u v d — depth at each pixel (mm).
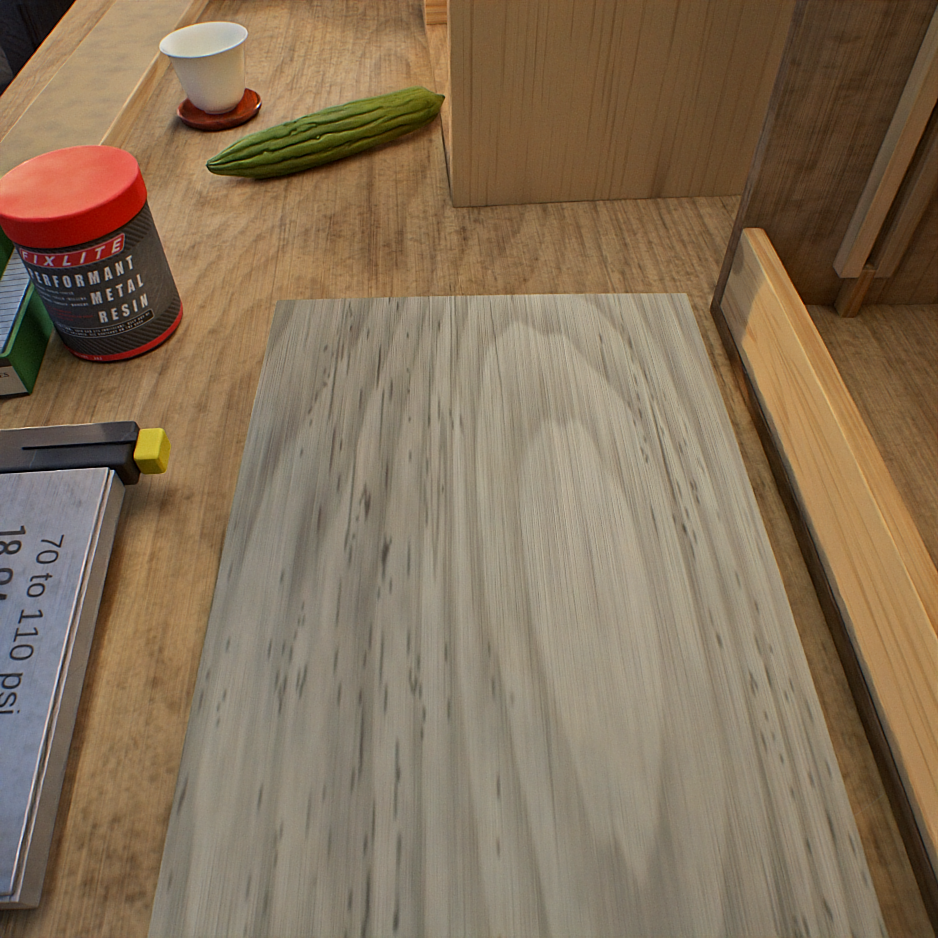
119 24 724
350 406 368
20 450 337
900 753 262
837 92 337
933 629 244
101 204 361
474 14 427
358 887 234
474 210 523
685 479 337
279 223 517
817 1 306
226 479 373
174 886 234
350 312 414
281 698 275
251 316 453
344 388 376
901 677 262
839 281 421
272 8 791
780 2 431
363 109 552
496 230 506
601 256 486
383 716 270
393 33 735
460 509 328
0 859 234
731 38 447
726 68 461
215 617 296
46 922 249
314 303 420
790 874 233
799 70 329
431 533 320
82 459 333
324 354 393
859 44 320
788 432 349
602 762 258
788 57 328
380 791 253
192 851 241
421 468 343
